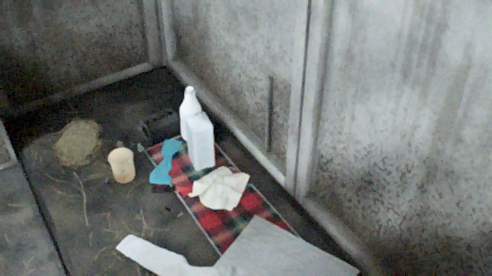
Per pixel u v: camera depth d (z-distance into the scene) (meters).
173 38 2.164
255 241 1.537
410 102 1.102
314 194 1.619
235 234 1.559
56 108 2.028
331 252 1.513
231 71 1.812
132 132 1.919
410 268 1.315
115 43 2.149
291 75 1.482
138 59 2.261
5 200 1.651
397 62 1.092
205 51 1.945
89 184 1.713
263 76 1.627
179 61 2.212
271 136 1.729
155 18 2.140
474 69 0.923
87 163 1.759
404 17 1.027
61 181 1.716
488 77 0.902
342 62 1.257
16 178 1.729
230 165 1.786
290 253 1.504
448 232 1.142
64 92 2.138
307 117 1.433
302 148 1.519
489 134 0.946
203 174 1.751
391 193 1.276
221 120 1.975
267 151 1.767
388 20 1.069
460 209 1.083
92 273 1.446
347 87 1.276
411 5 0.999
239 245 1.525
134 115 1.993
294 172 1.620
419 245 1.249
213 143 1.718
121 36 2.147
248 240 1.539
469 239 1.090
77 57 2.082
